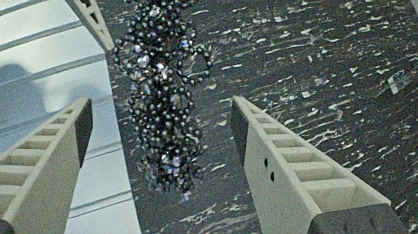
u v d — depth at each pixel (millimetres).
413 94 549
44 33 446
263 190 100
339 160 470
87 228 375
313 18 545
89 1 167
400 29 597
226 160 436
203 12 501
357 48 548
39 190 73
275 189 89
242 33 504
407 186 483
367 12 585
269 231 93
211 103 457
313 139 472
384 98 527
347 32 554
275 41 512
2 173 73
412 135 518
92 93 428
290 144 103
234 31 502
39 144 92
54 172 86
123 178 403
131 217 391
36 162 83
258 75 486
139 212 394
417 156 507
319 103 493
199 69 469
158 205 401
